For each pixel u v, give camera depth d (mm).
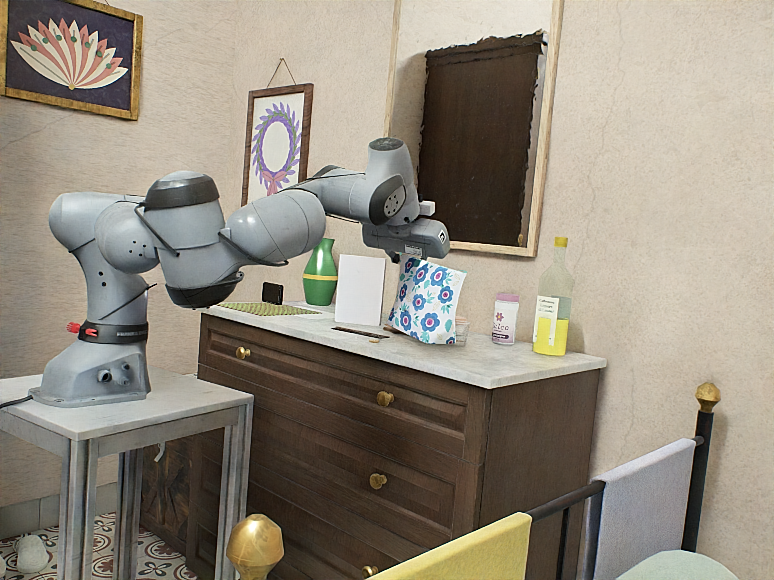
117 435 1156
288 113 2550
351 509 1604
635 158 1651
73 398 1237
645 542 1262
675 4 1584
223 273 1068
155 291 2688
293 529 1755
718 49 1519
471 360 1488
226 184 2857
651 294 1626
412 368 1474
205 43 2711
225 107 2812
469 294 1994
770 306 1450
